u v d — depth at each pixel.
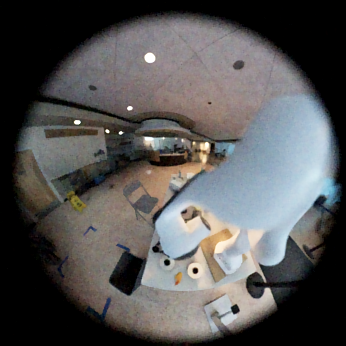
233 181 0.054
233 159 0.061
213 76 0.630
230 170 0.060
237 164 0.054
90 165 1.958
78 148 1.243
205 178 0.091
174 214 0.185
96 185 2.017
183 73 0.687
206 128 5.661
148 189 2.140
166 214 0.173
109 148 4.056
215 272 0.172
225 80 0.631
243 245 0.157
